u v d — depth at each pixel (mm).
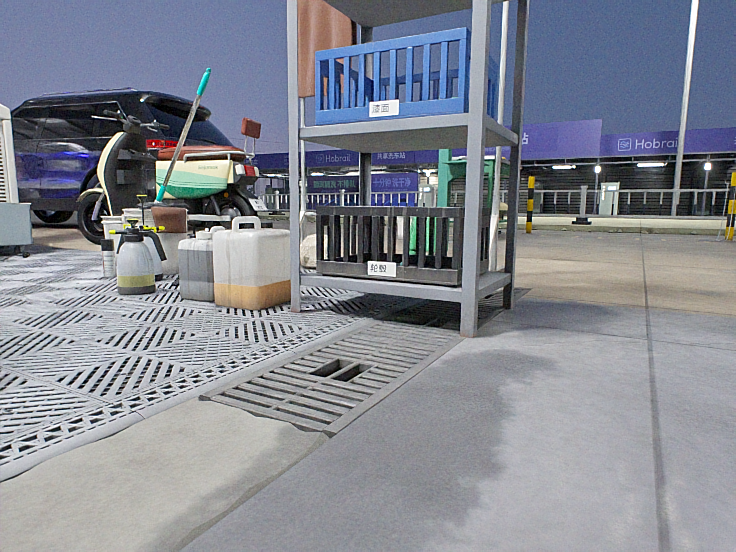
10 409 793
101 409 796
